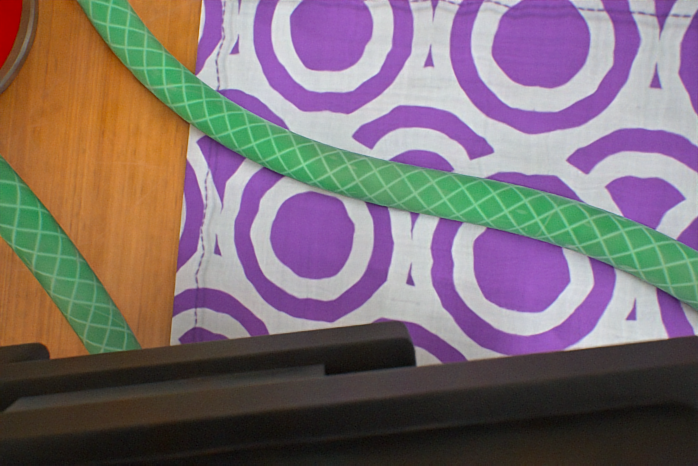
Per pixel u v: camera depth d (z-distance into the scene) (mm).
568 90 183
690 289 163
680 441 53
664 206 177
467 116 190
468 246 189
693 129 175
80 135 222
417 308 192
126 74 218
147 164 216
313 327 200
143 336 215
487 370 63
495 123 188
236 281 206
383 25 196
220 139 196
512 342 186
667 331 176
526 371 62
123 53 194
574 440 55
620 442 53
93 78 221
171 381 77
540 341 184
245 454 59
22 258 169
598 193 181
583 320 181
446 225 191
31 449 60
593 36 182
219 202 208
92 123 221
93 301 179
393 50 196
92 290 179
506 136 187
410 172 181
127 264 217
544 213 171
